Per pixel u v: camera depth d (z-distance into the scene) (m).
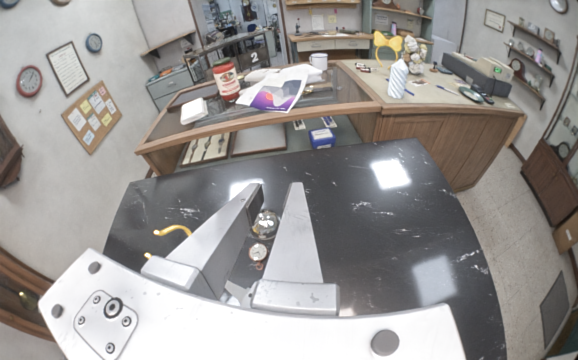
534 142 0.957
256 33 1.561
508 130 0.671
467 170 0.964
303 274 0.063
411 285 0.324
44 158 0.614
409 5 1.538
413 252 0.371
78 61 0.802
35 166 0.531
